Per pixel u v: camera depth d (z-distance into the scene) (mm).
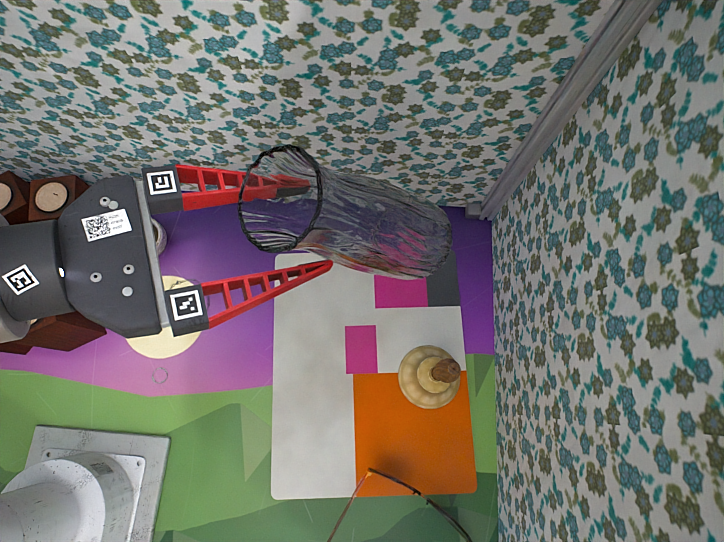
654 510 292
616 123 364
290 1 358
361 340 650
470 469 605
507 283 610
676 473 275
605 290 366
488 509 595
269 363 644
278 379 635
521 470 522
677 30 298
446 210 708
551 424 450
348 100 473
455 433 617
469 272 681
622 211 348
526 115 479
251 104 489
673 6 303
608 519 343
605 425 354
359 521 591
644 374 310
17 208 582
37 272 263
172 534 586
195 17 379
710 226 259
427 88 447
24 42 420
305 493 597
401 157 577
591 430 374
